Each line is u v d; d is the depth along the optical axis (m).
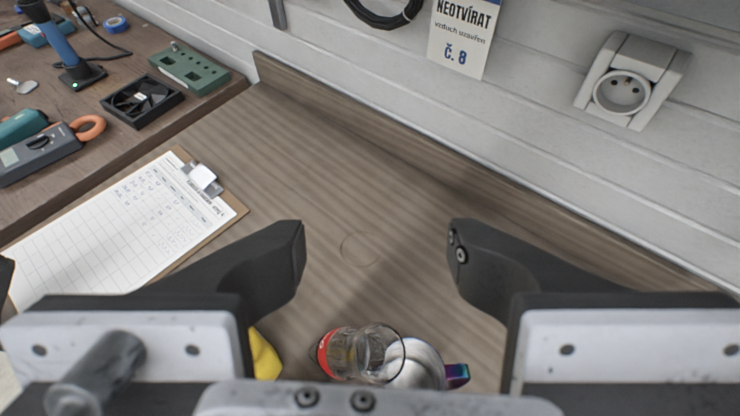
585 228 0.507
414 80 0.561
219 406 0.051
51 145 0.701
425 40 0.502
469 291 0.124
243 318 0.077
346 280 0.538
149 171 0.666
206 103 0.825
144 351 0.069
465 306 0.512
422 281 0.535
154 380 0.073
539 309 0.070
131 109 0.778
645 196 0.442
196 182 0.643
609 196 0.473
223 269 0.106
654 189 0.430
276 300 0.123
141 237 0.583
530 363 0.069
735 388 0.069
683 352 0.068
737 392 0.068
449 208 0.611
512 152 0.528
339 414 0.051
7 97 0.844
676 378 0.070
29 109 0.754
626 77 0.347
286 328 0.498
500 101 0.488
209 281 0.099
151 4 0.978
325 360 0.383
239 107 0.775
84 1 1.119
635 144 0.413
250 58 0.828
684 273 0.460
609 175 0.455
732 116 0.340
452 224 0.138
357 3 0.483
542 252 0.112
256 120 0.749
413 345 0.421
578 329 0.067
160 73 0.888
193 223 0.597
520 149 0.516
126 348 0.066
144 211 0.613
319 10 0.594
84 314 0.072
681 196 0.415
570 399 0.067
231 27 0.796
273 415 0.051
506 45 0.435
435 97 0.555
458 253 0.124
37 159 0.689
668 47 0.333
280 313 0.511
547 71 0.423
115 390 0.061
